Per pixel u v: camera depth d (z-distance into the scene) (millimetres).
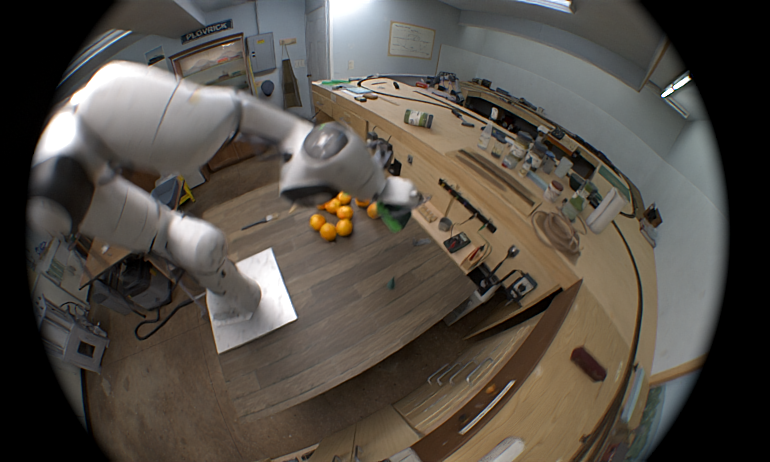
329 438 751
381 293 681
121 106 69
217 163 2371
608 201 537
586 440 172
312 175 297
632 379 231
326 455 508
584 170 2067
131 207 180
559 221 636
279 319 581
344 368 520
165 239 296
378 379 1142
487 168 805
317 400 1019
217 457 593
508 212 698
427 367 1200
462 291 697
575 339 365
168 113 114
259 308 594
